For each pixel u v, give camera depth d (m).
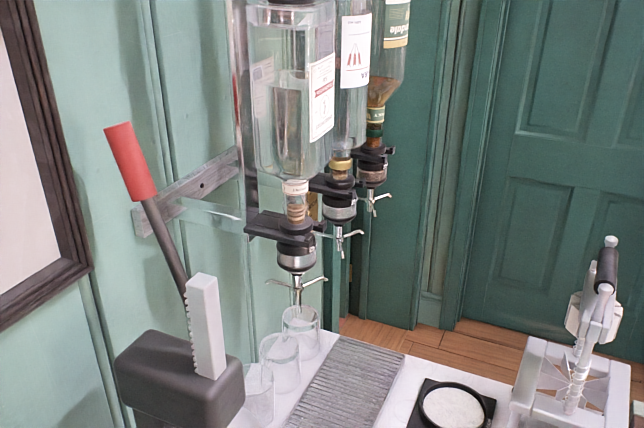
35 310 0.603
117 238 0.697
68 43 0.572
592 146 2.176
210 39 0.790
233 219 0.706
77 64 0.587
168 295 0.822
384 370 1.113
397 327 2.718
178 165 0.780
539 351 0.987
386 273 2.602
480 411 1.030
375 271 2.623
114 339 0.730
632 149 2.123
